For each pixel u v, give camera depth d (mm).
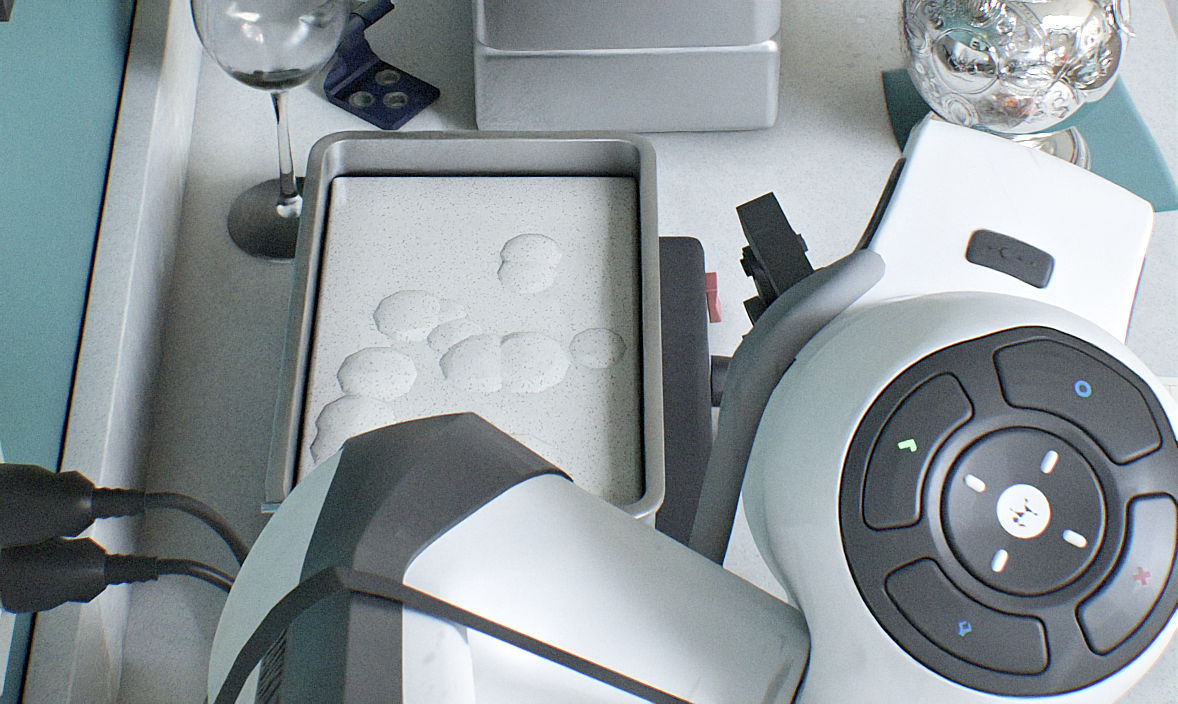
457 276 1272
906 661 492
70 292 1225
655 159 1303
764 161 1483
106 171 1337
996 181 654
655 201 1279
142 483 1288
